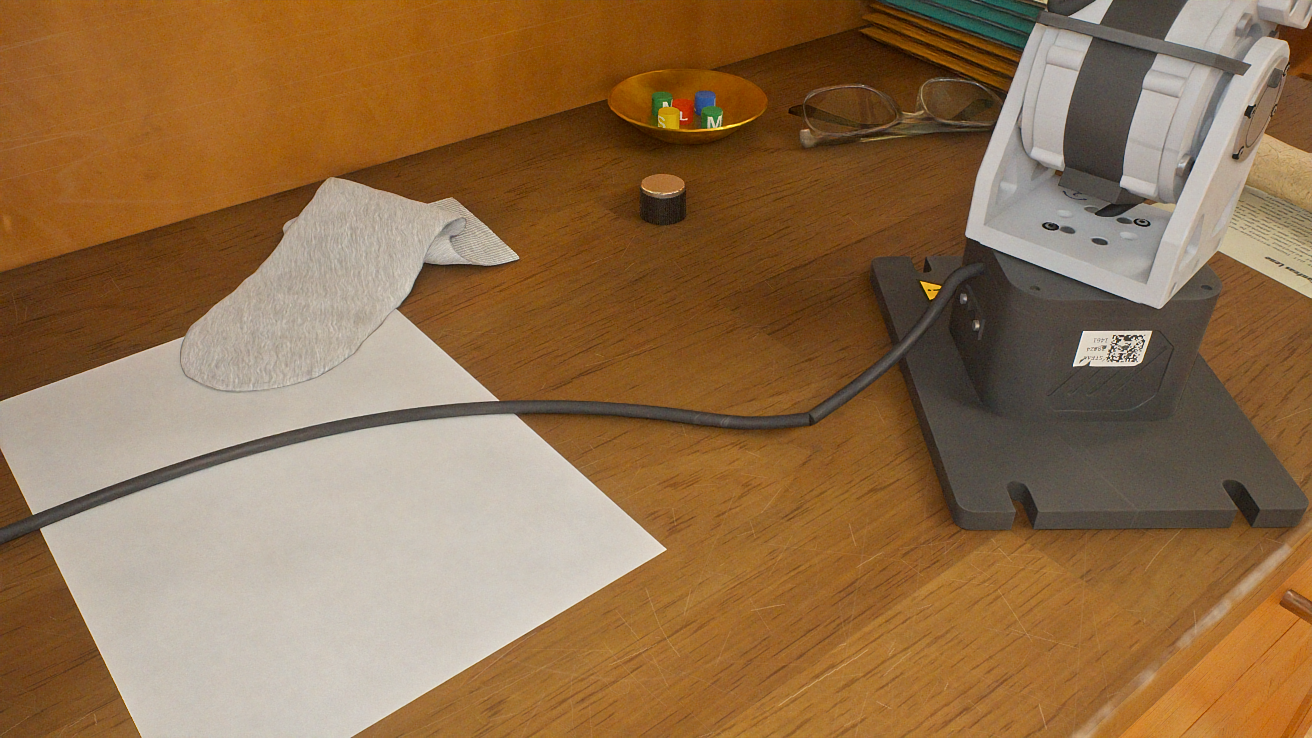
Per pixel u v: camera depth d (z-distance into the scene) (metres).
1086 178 0.385
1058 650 0.339
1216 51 0.338
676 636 0.342
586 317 0.492
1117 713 0.324
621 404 0.429
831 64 0.759
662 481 0.402
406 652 0.336
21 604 0.351
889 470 0.408
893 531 0.381
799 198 0.590
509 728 0.314
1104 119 0.361
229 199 0.578
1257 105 0.353
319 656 0.334
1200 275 0.398
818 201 0.588
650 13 0.696
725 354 0.469
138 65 0.517
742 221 0.568
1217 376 0.459
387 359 0.463
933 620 0.348
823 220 0.570
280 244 0.532
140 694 0.322
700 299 0.505
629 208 0.579
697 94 0.669
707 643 0.340
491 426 0.427
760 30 0.765
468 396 0.443
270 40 0.551
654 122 0.663
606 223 0.565
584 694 0.324
